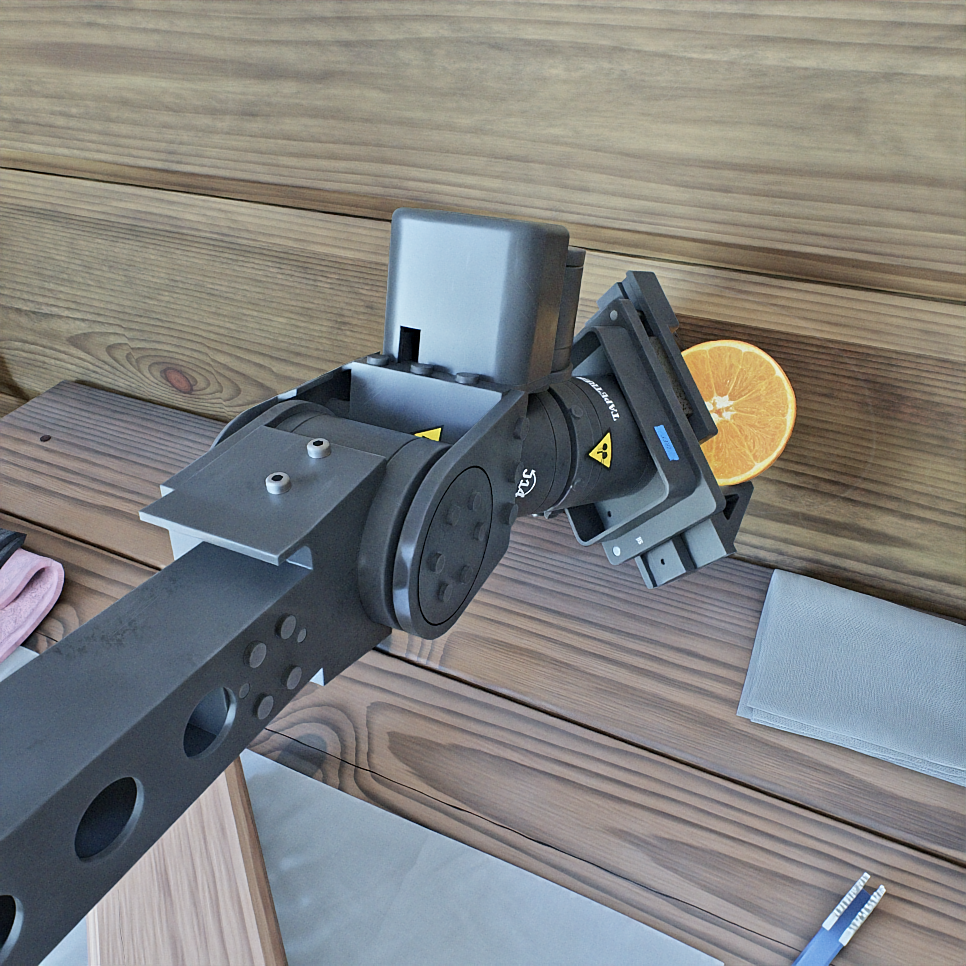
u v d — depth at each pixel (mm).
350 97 430
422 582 217
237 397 627
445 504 218
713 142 364
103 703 154
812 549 472
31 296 669
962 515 417
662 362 356
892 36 312
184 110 484
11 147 572
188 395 654
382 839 361
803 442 433
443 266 259
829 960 311
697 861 348
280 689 194
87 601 491
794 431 432
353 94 429
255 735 189
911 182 339
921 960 314
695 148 369
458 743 400
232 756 182
